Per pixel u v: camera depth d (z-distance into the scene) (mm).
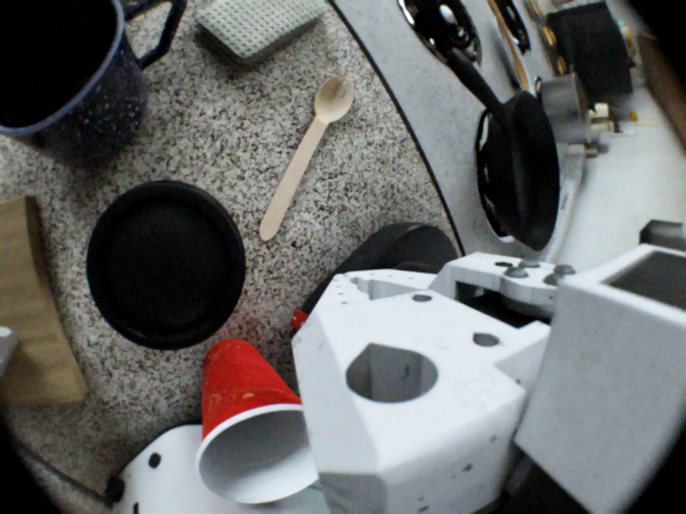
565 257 446
